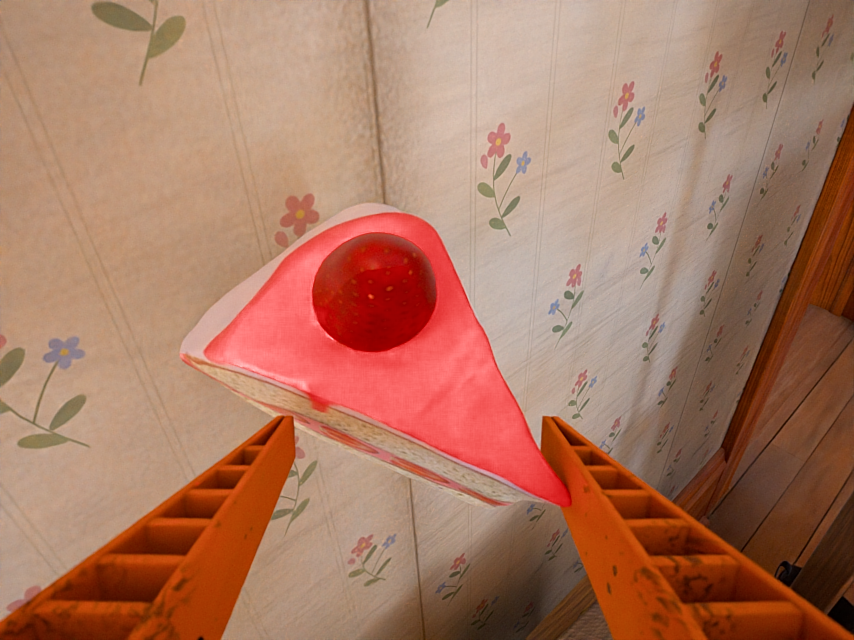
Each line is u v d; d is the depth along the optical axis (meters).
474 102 0.256
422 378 0.120
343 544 0.339
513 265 0.332
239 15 0.174
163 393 0.213
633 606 0.082
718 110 0.427
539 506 0.534
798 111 0.550
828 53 0.538
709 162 0.457
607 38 0.300
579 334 0.431
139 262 0.186
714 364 0.747
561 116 0.302
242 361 0.118
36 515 0.199
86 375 0.190
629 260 0.434
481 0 0.233
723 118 0.439
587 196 0.354
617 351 0.497
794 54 0.482
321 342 0.119
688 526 0.090
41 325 0.174
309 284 0.126
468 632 0.556
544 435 0.141
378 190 0.241
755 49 0.426
